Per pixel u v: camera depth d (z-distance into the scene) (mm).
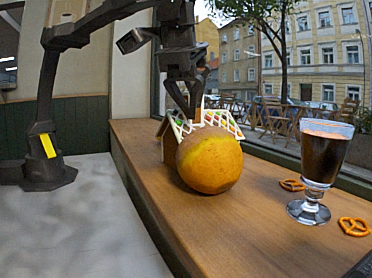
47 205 365
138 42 263
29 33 1291
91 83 1688
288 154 466
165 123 444
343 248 158
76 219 335
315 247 174
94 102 1728
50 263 209
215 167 285
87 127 1758
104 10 260
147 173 420
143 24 1408
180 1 212
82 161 686
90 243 274
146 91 1548
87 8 1462
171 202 302
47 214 332
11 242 221
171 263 364
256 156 553
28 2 1183
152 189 345
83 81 1651
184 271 298
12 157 1444
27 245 229
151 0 227
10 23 2483
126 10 245
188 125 417
